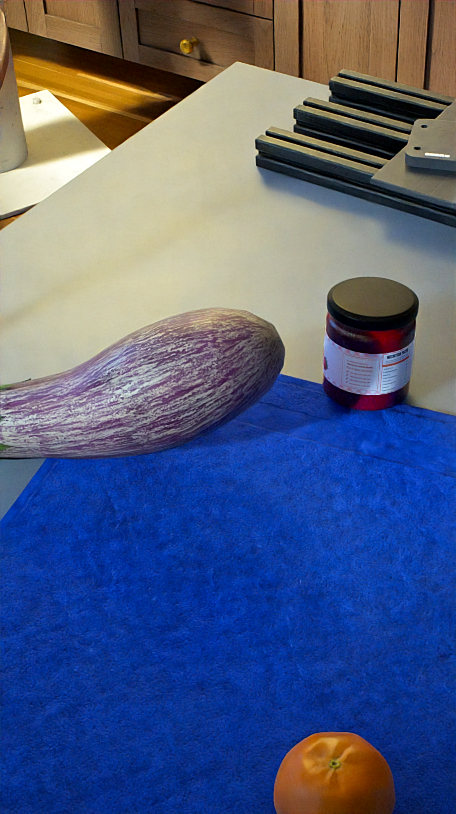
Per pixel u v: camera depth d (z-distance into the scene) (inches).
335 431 35.86
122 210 45.35
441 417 36.11
